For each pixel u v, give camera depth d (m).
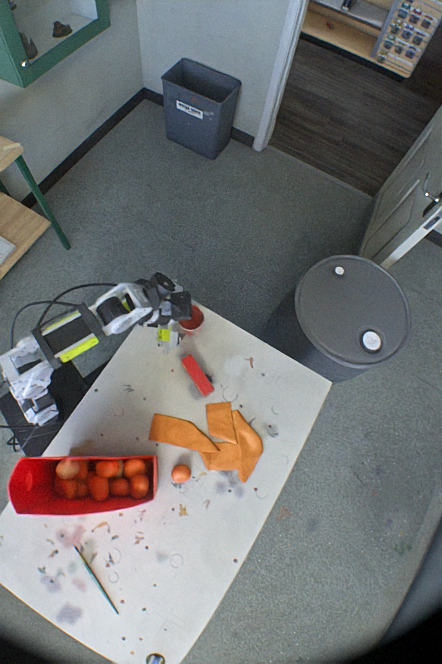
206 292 2.098
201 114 2.196
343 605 1.473
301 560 1.560
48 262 2.128
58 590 0.775
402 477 1.726
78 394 1.071
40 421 0.936
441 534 1.554
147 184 2.400
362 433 1.813
